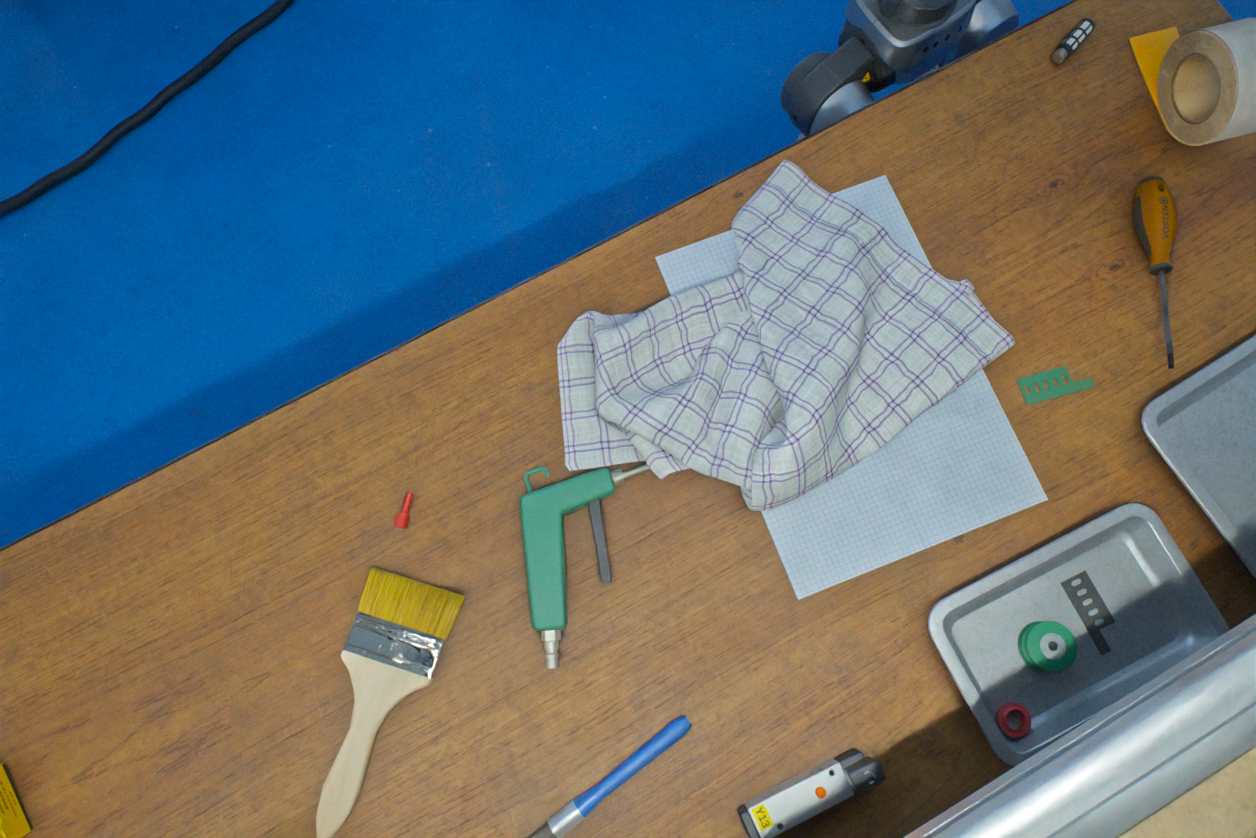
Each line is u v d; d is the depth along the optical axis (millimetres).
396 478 764
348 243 1797
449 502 758
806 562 744
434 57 1906
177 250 1794
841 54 1079
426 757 707
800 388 717
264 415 778
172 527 753
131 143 1855
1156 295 804
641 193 1823
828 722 713
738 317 781
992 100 855
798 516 754
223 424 1702
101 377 1726
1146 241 796
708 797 699
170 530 753
